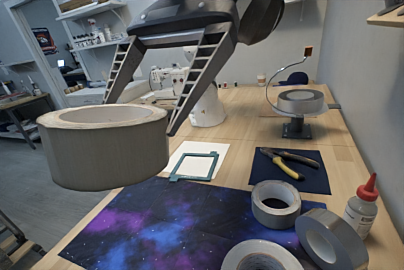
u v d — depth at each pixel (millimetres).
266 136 739
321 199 452
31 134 3398
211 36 181
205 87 177
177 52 2136
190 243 407
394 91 447
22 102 3070
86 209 1826
